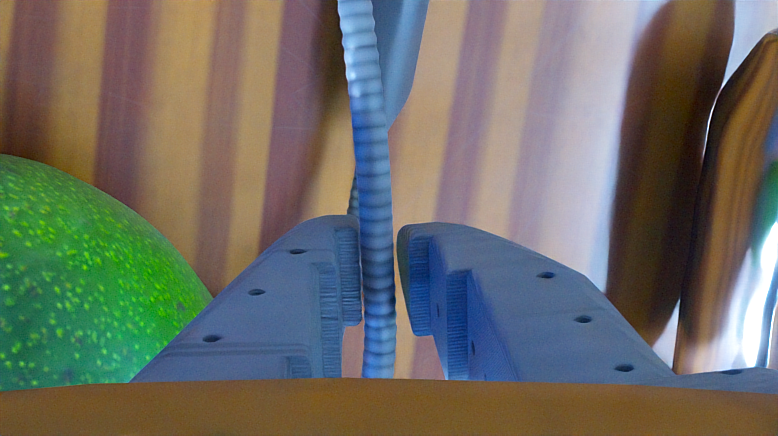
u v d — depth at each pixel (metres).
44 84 0.284
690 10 0.306
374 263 0.186
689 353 0.310
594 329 0.162
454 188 0.308
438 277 0.180
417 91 0.300
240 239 0.302
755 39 0.311
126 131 0.290
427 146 0.304
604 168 0.313
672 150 0.315
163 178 0.295
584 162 0.312
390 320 0.190
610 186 0.315
